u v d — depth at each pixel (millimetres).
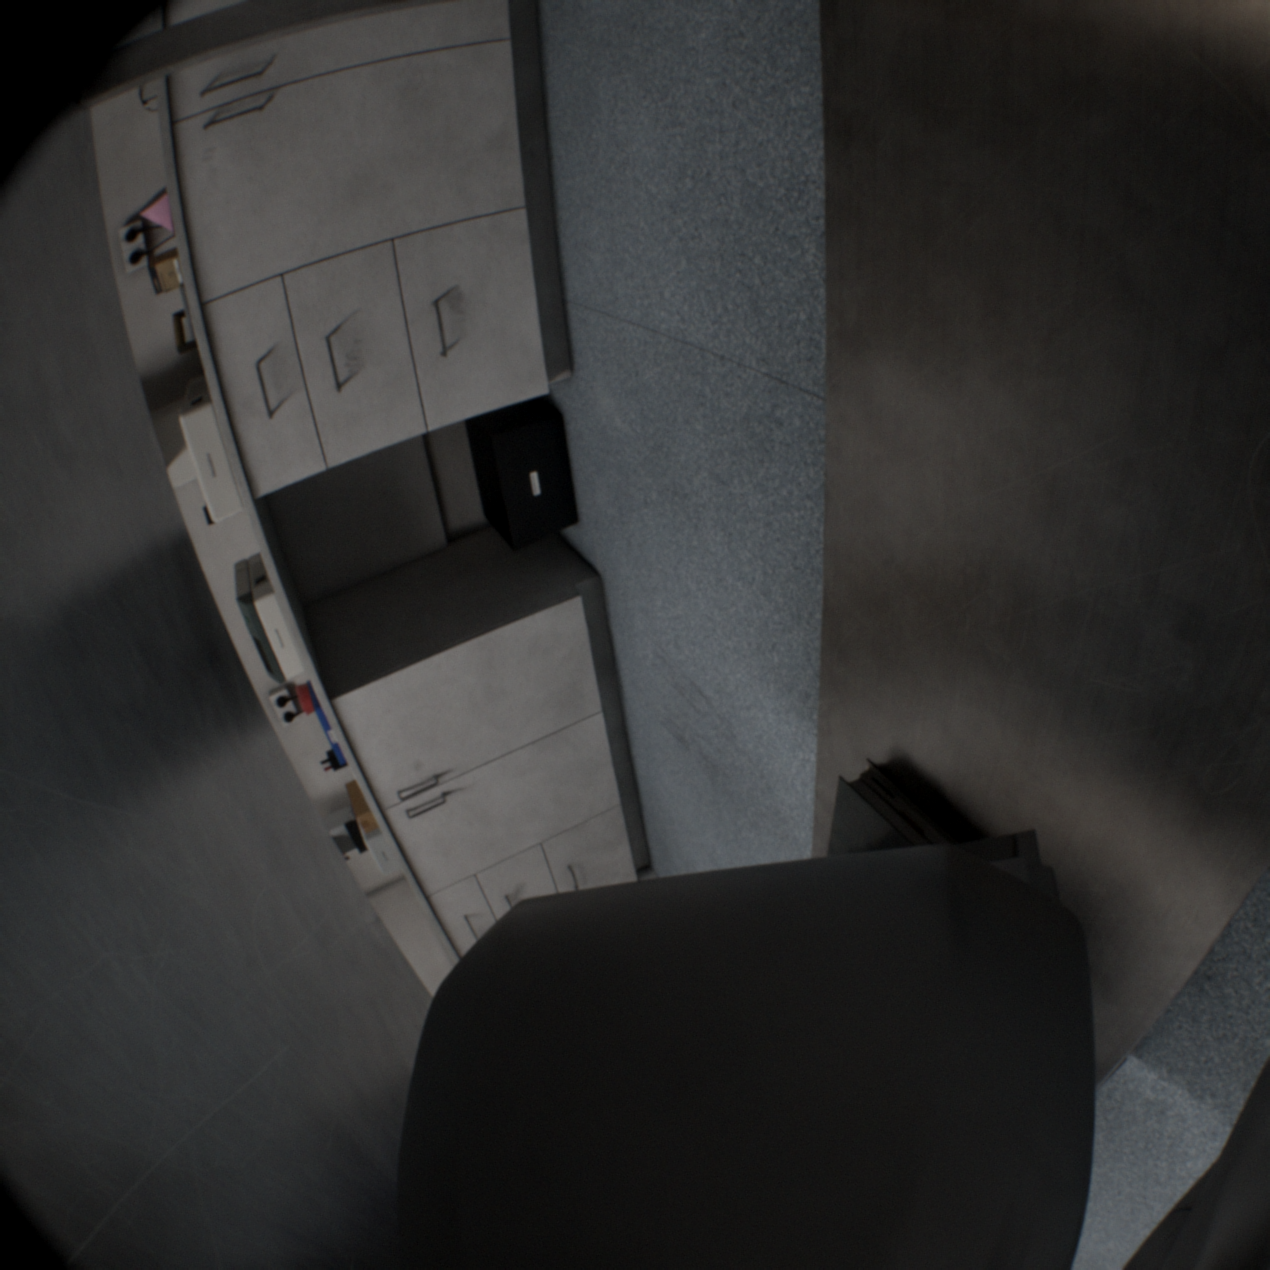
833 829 1134
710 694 2021
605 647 2568
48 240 242
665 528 1864
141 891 220
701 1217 62
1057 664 723
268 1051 275
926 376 717
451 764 2367
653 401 1660
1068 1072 66
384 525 2415
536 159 1592
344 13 357
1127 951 764
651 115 1197
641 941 90
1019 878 92
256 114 1103
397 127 1310
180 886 265
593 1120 73
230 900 330
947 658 866
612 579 2317
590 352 1835
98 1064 133
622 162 1348
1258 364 425
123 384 411
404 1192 75
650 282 1462
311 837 681
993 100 492
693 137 1135
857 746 1107
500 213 1574
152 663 344
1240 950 839
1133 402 534
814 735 1636
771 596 1565
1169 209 423
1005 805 871
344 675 2088
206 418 1479
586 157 1454
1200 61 330
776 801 1930
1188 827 640
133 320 1585
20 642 178
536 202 1663
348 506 2304
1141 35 352
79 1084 119
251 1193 177
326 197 1319
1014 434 657
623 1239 62
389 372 1648
